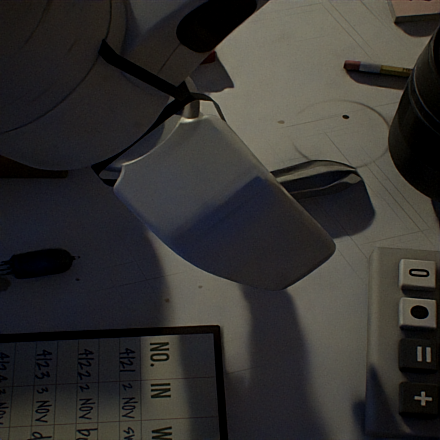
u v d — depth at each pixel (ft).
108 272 1.530
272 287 1.168
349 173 1.606
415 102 1.373
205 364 1.400
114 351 1.410
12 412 1.354
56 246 1.557
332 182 1.639
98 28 0.867
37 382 1.381
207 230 1.043
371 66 1.765
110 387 1.377
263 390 1.416
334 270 1.537
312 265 1.173
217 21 0.960
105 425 1.345
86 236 1.569
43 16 0.811
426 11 1.847
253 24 1.856
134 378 1.386
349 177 1.608
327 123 1.714
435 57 1.297
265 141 1.689
